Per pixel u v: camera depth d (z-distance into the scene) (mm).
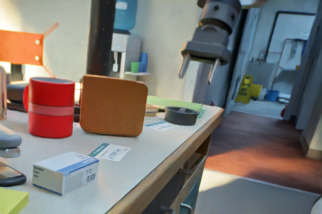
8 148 397
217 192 2521
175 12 2620
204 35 857
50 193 401
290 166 3381
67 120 611
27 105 656
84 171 422
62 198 392
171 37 2689
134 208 421
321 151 3713
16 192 365
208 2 856
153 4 2660
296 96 5922
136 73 2571
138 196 428
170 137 721
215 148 3691
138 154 583
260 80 8976
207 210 2213
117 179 466
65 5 2929
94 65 929
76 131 678
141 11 2711
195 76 2701
